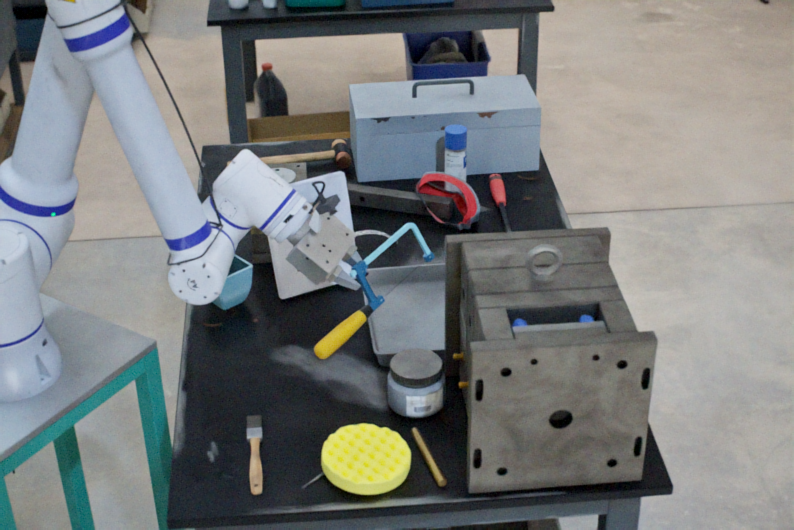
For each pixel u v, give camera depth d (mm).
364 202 3013
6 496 2293
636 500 2241
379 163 3104
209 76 5889
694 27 6382
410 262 2806
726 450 3604
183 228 2287
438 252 2841
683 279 4376
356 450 2208
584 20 6459
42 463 3574
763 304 4239
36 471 3545
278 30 4151
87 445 3643
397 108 3081
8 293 2298
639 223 4704
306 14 4102
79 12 2067
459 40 5346
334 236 2452
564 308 2132
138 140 2198
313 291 2710
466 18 4191
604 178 5005
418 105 3094
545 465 2151
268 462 2241
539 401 2079
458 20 4192
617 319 2086
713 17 6504
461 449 2268
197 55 6107
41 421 2333
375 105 3096
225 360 2501
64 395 2400
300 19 4097
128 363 2496
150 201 2268
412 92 3125
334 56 6073
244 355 2515
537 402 2080
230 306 2647
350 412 2360
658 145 5249
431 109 3074
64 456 2883
